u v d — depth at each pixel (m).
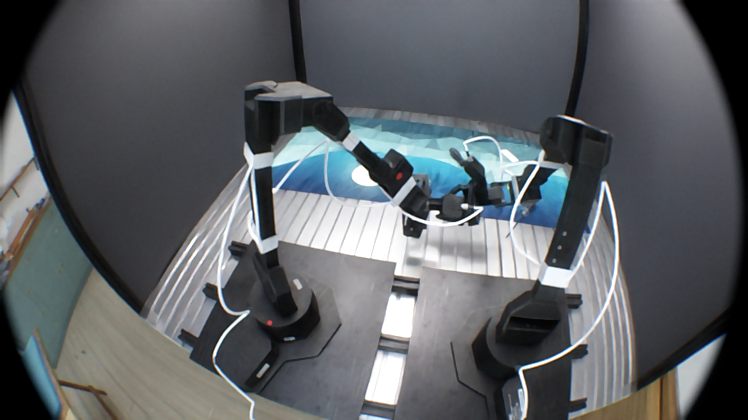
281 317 0.456
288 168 0.992
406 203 0.555
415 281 0.610
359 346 0.496
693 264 0.214
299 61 1.213
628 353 0.384
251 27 0.825
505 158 1.024
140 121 0.493
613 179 0.708
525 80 1.046
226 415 0.950
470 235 0.757
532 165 0.457
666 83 0.281
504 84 1.096
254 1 0.773
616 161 0.684
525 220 0.773
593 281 0.585
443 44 1.051
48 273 0.802
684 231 0.276
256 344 0.441
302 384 0.435
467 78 1.133
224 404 0.995
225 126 0.861
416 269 0.669
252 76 0.938
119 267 0.473
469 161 0.594
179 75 0.583
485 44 0.993
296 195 0.900
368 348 0.493
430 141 1.109
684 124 0.242
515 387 0.359
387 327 0.561
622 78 0.550
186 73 0.608
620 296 0.526
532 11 0.796
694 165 0.223
